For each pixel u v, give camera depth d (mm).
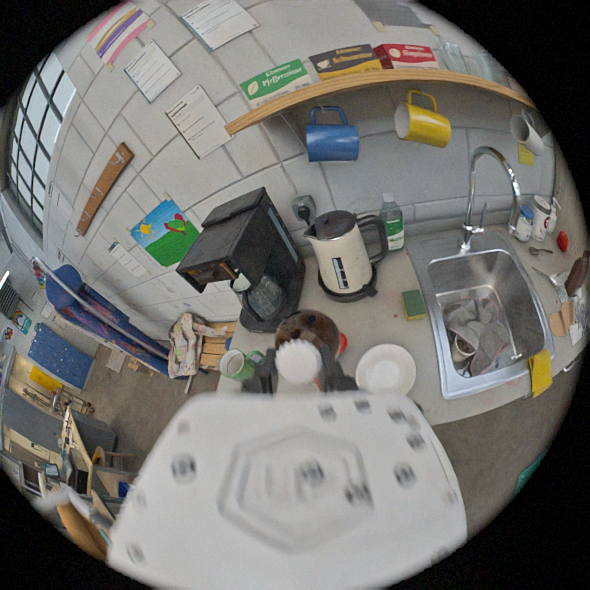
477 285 458
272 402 70
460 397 240
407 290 465
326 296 593
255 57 253
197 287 509
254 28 171
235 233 414
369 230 608
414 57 105
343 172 489
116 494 986
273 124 414
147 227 804
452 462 455
